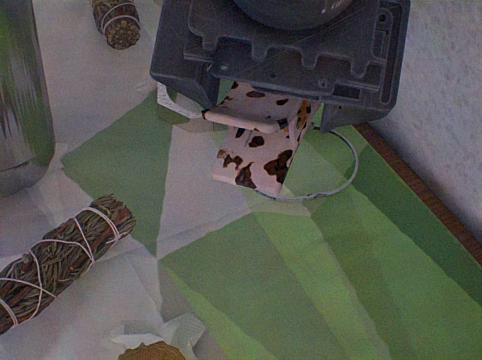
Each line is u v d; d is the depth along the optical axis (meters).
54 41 0.678
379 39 0.399
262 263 0.525
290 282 0.515
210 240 0.538
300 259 0.527
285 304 0.504
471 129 0.532
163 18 0.408
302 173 0.576
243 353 0.481
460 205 0.568
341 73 0.386
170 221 0.548
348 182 0.565
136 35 0.653
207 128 0.601
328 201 0.559
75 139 0.600
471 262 0.523
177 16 0.408
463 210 0.567
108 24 0.652
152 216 0.552
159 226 0.546
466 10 0.499
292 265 0.524
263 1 0.352
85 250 0.504
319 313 0.499
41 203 0.560
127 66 0.654
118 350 0.479
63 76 0.648
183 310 0.501
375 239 0.537
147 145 0.596
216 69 0.387
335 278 0.516
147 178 0.574
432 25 0.533
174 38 0.407
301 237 0.538
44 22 0.695
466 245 0.533
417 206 0.555
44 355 0.481
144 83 0.633
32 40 0.509
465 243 0.534
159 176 0.576
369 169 0.578
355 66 0.381
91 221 0.514
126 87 0.636
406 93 0.583
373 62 0.382
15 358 0.480
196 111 0.619
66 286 0.503
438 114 0.558
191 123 0.596
